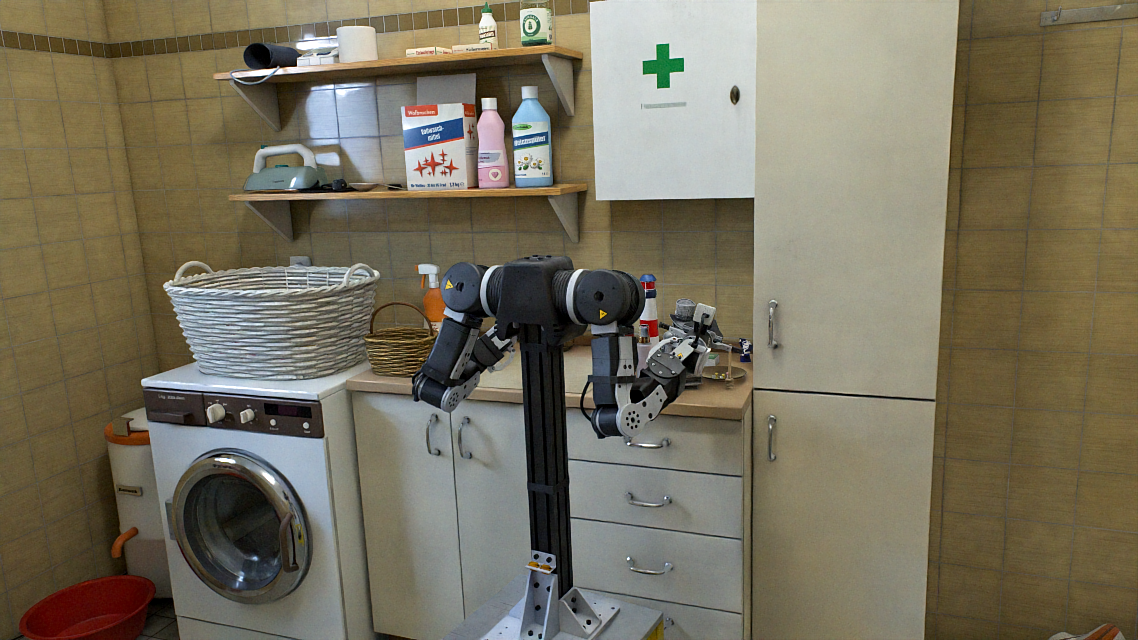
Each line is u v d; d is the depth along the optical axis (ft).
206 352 7.584
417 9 8.013
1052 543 7.004
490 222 8.215
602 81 6.957
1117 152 6.268
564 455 5.388
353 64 7.577
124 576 8.960
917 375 6.007
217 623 7.989
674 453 6.343
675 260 7.631
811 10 5.750
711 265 7.523
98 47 9.297
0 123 8.317
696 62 6.657
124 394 9.764
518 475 6.878
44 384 8.837
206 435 7.509
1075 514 6.894
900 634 6.454
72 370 9.132
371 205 8.658
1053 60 6.287
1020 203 6.558
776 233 6.145
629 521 6.602
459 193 7.472
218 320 7.319
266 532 8.675
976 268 6.764
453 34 7.936
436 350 5.359
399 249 8.650
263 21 8.649
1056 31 6.244
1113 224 6.372
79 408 9.228
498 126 7.455
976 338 6.873
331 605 7.406
